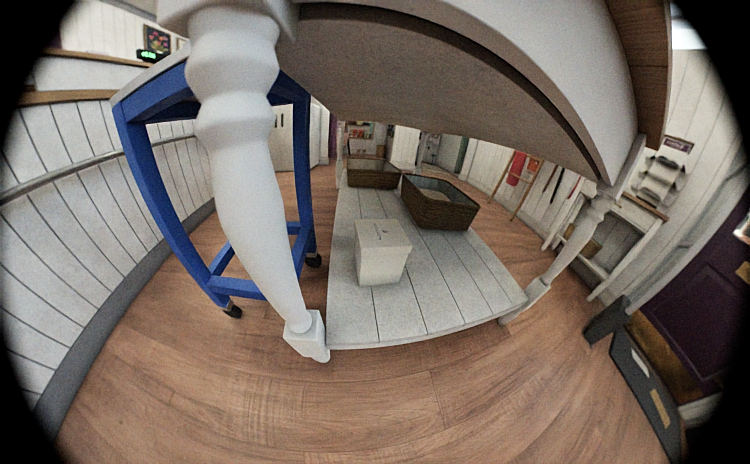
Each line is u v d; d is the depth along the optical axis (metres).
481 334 0.457
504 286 0.408
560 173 0.883
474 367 0.362
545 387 0.241
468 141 2.212
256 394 0.242
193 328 0.306
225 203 0.070
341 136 1.070
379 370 0.366
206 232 0.713
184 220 0.614
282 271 0.125
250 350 0.334
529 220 1.384
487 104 0.155
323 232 0.849
